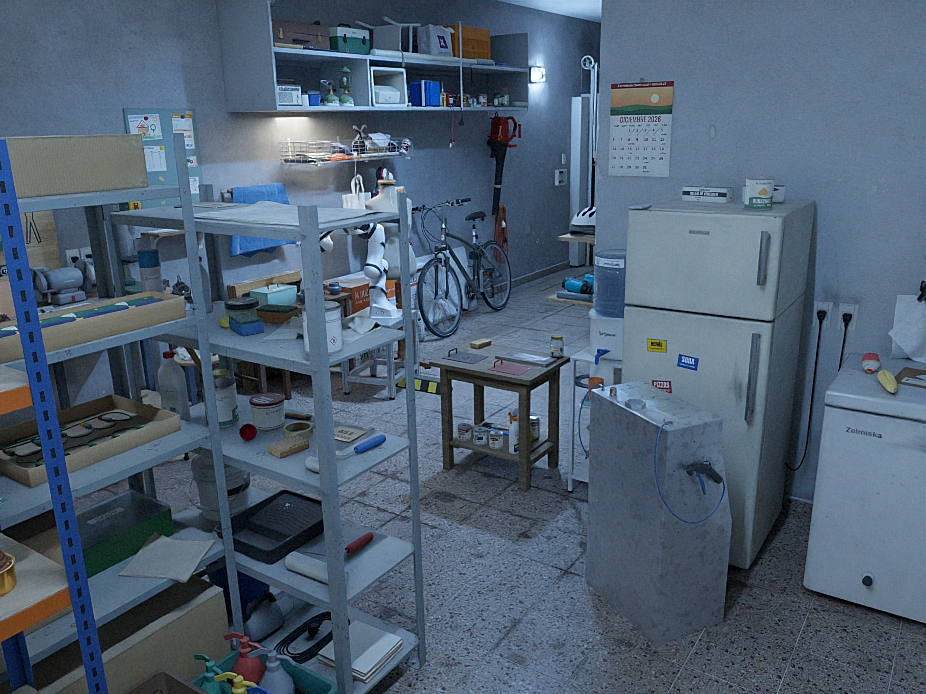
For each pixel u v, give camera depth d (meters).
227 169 5.165
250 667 2.334
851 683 2.524
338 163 6.034
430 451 4.374
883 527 2.747
